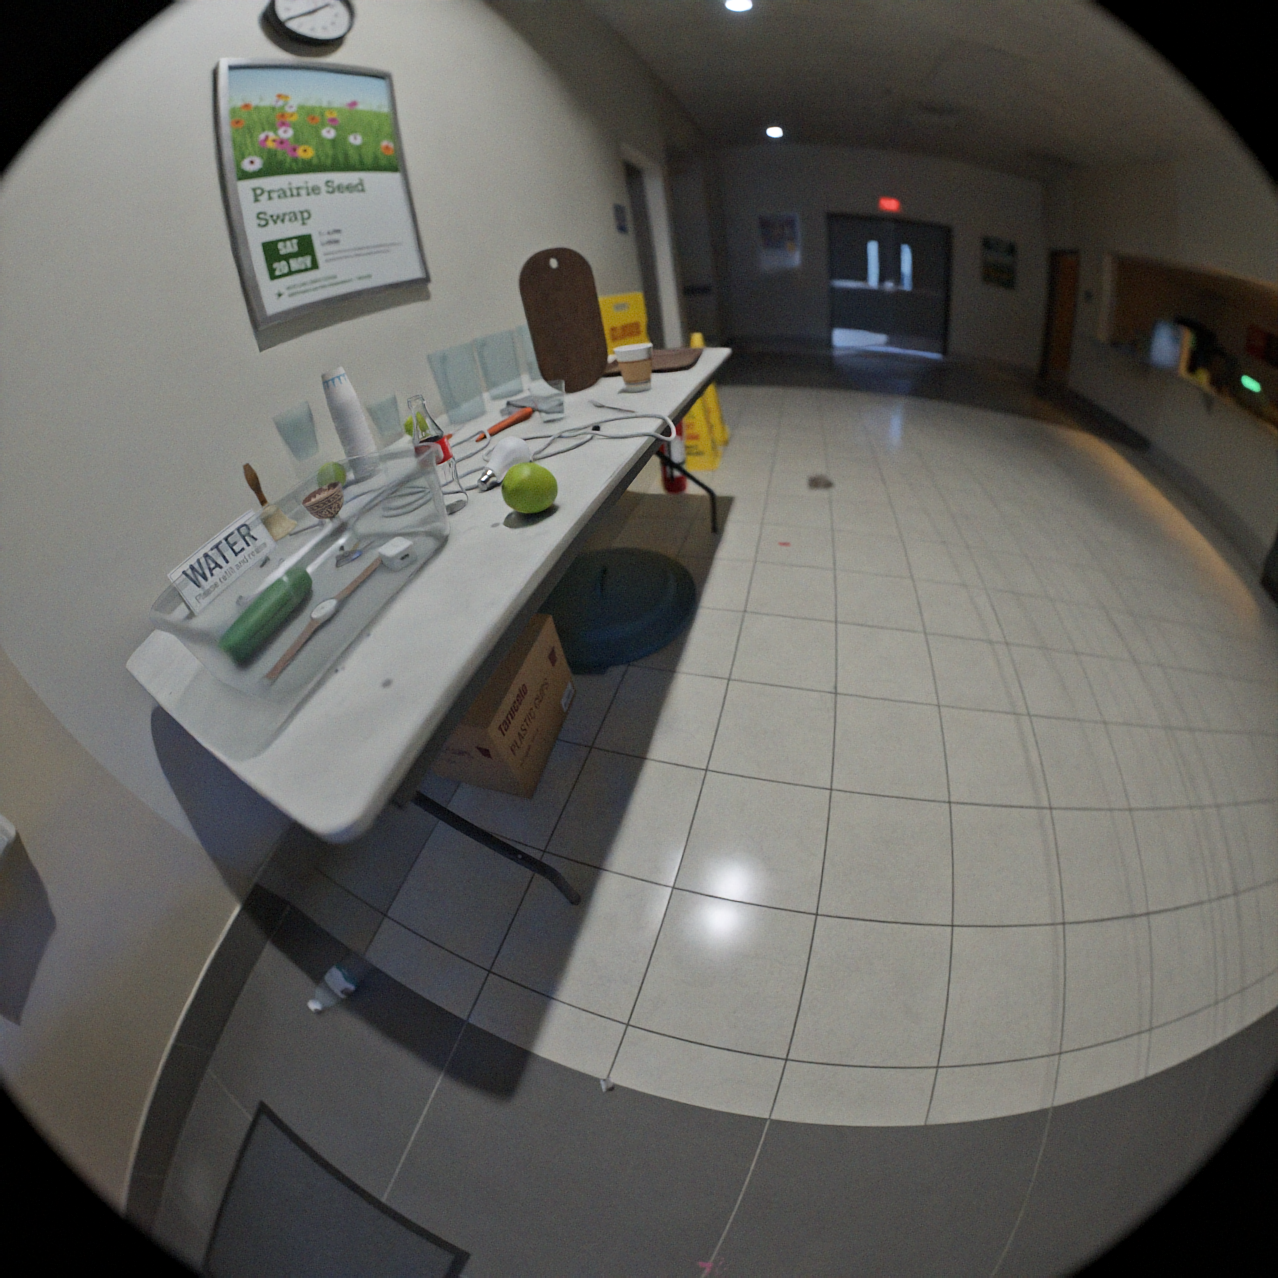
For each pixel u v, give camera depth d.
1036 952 0.570
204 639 0.483
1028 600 1.340
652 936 0.798
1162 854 0.572
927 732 1.046
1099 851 0.667
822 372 4.289
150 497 0.526
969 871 0.758
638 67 1.776
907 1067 0.496
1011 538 1.641
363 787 0.286
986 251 3.882
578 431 0.827
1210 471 1.660
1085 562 1.451
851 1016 0.606
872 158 3.599
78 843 0.362
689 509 2.085
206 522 0.658
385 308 0.954
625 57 1.574
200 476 0.623
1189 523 1.595
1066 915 0.598
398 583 0.491
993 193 3.185
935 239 4.179
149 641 0.522
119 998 0.321
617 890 0.883
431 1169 0.407
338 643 0.421
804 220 4.658
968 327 4.813
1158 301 2.696
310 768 0.301
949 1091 0.427
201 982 0.545
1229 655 0.868
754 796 1.009
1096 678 1.026
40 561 0.319
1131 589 1.276
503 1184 0.400
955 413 3.061
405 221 0.881
